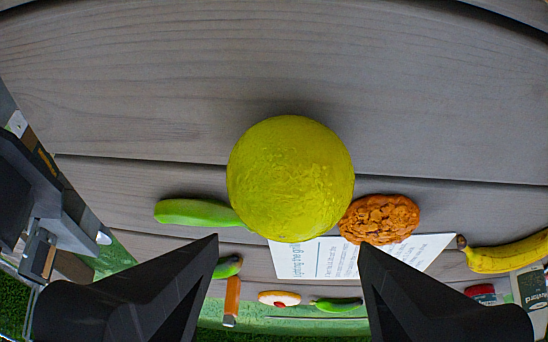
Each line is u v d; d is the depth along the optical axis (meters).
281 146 0.159
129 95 0.194
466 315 0.056
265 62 0.171
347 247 0.356
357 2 0.138
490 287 0.501
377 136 0.211
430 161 0.228
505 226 0.313
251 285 0.511
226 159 0.243
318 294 0.537
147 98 0.196
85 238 1.353
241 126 0.213
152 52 0.167
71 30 0.152
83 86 0.188
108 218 0.351
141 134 0.225
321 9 0.143
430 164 0.231
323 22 0.148
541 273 0.377
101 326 0.050
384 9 0.138
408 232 0.283
